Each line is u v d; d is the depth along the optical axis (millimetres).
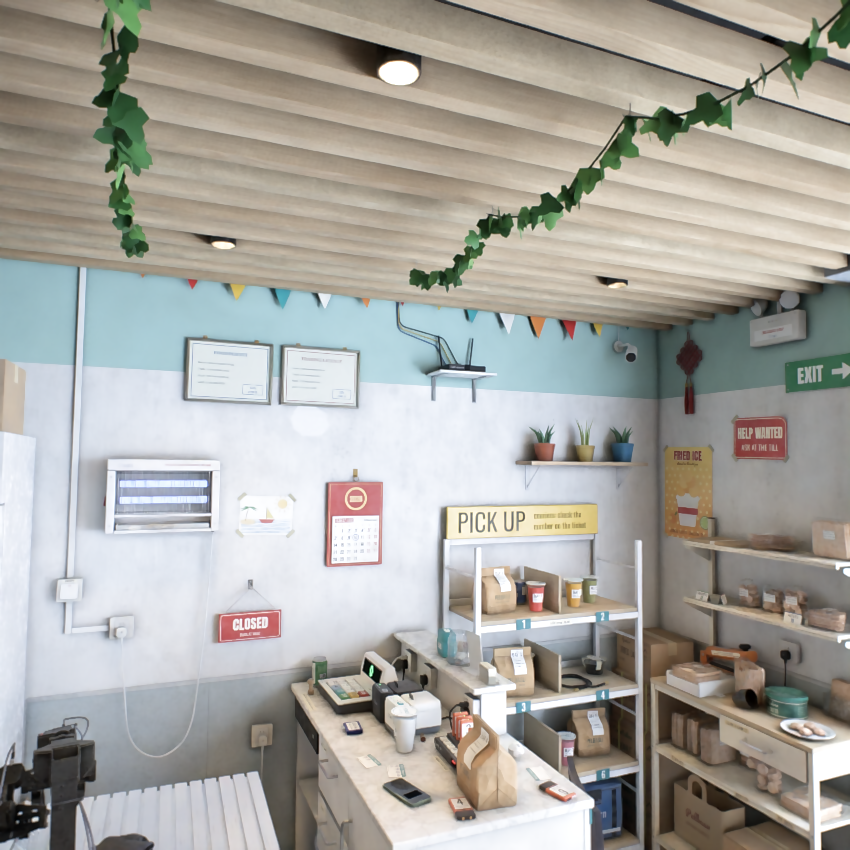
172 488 2764
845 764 2509
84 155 1646
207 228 2178
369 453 3111
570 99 1479
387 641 3100
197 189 1884
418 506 3193
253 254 2530
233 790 1992
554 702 3002
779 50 1309
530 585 3158
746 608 3009
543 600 3190
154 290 2782
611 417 3661
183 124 1487
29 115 1464
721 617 3325
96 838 1712
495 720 2374
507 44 1243
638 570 3220
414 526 3180
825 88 1356
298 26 1245
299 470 2980
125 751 2652
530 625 2970
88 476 2653
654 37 1185
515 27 1252
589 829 1938
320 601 2987
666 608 3677
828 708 2728
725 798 3052
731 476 3297
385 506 3129
